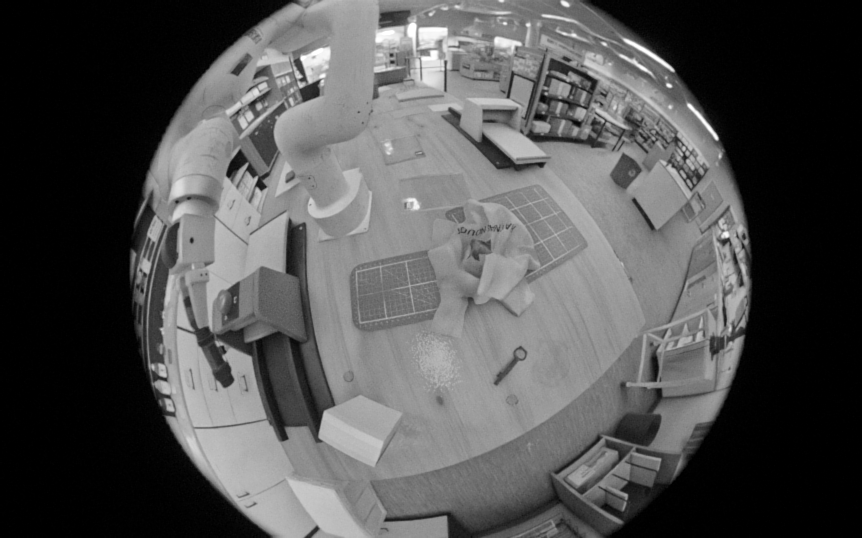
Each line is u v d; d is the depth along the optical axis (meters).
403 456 0.227
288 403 0.240
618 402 0.886
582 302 0.331
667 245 1.526
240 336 0.239
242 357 0.817
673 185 0.935
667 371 0.730
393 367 0.292
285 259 0.325
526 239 0.358
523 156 0.433
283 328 0.236
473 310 0.329
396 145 0.526
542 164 0.459
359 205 0.359
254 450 0.418
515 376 0.284
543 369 0.286
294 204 0.439
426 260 0.362
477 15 2.453
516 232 0.349
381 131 0.576
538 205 0.423
